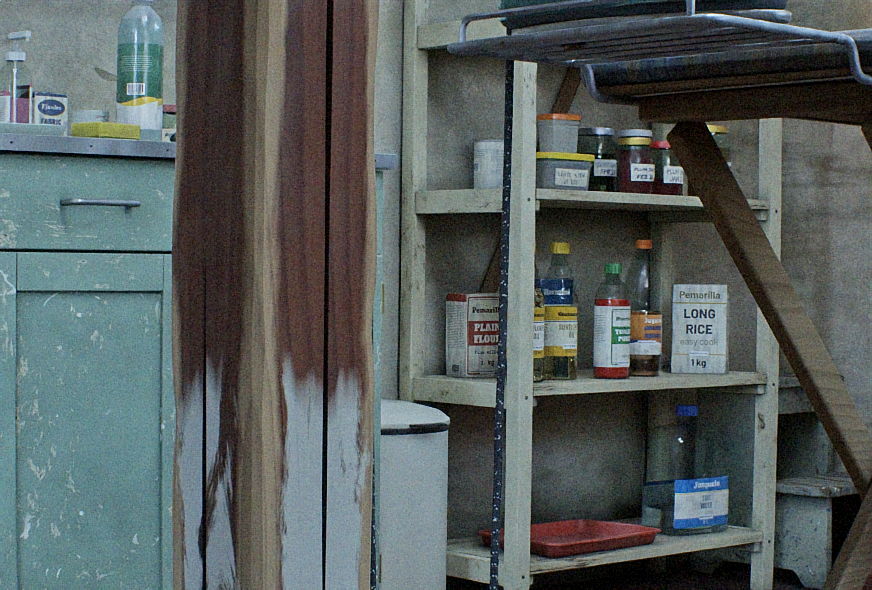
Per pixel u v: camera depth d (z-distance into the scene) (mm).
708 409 4250
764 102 1534
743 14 1355
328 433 1199
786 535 4083
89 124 2926
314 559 1193
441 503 3487
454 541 3847
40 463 2793
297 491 1183
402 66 3796
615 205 3858
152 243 2907
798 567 4058
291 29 1174
